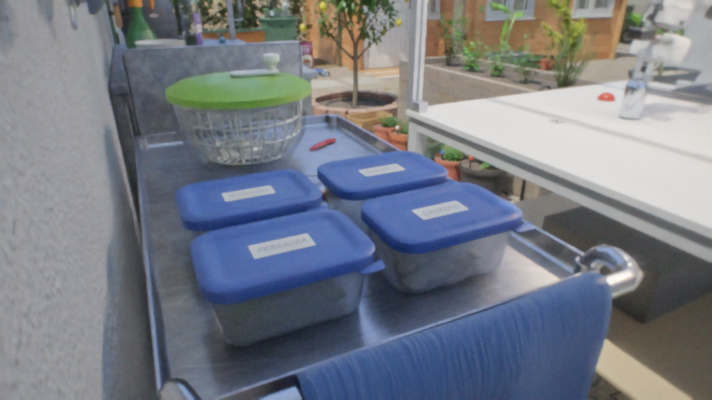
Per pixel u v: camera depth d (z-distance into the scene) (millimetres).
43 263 256
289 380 358
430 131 1541
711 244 826
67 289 299
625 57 8445
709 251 831
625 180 1014
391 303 476
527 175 1191
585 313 386
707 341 1256
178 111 1095
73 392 264
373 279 516
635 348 1232
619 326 1313
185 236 608
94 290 392
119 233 682
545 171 1135
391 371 314
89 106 624
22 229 231
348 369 306
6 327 185
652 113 1568
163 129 1093
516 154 1198
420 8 1465
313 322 449
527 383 369
